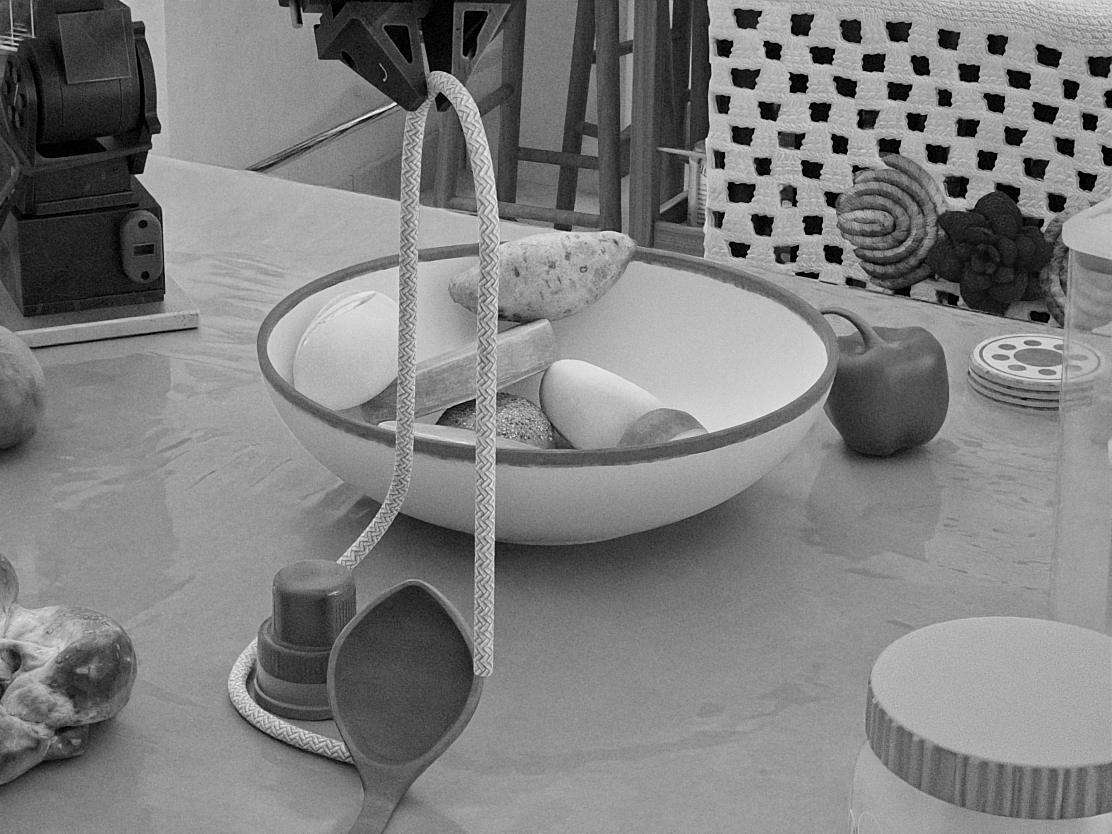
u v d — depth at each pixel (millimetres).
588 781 1370
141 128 1859
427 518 1567
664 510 1546
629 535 1626
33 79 1821
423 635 1374
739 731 1417
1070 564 1599
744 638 1510
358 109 4425
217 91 4073
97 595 1545
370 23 1272
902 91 2032
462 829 1327
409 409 1409
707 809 1347
